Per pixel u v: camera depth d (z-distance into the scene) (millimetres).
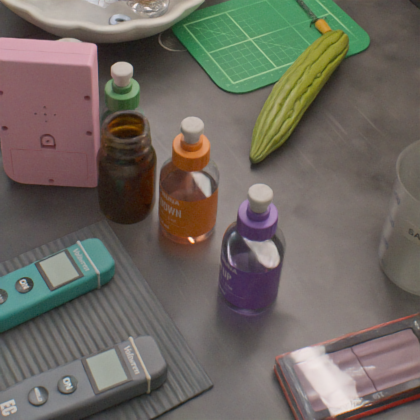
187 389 639
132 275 709
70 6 943
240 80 892
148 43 930
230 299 683
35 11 863
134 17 938
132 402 629
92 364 627
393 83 907
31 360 649
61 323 673
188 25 952
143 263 722
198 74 898
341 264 734
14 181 778
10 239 732
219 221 760
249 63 912
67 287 676
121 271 712
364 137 846
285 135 818
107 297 693
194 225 721
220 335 677
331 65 876
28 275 680
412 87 904
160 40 935
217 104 867
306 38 948
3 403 602
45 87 708
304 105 833
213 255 733
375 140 844
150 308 688
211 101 870
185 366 653
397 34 968
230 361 662
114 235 738
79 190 775
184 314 689
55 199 766
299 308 700
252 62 913
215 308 695
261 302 679
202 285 710
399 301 710
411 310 705
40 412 599
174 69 902
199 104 866
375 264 736
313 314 696
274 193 787
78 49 707
